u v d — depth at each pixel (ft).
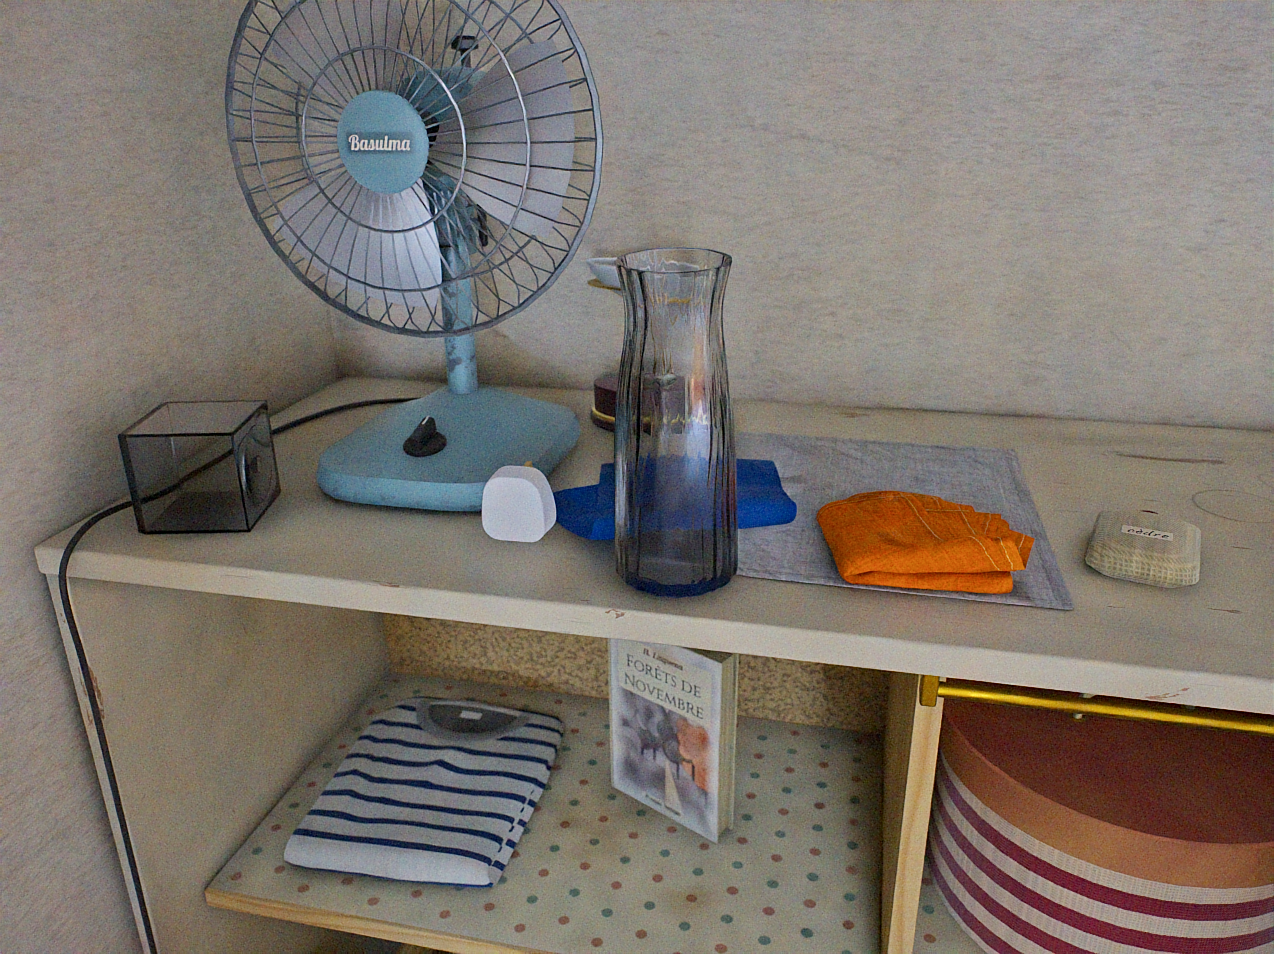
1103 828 2.332
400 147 2.208
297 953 3.500
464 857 2.935
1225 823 2.322
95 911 2.645
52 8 2.285
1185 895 2.342
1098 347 3.008
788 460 2.760
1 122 2.177
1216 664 1.798
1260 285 2.847
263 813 3.223
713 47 2.947
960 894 2.768
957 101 2.851
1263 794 2.414
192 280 2.826
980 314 3.051
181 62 2.713
